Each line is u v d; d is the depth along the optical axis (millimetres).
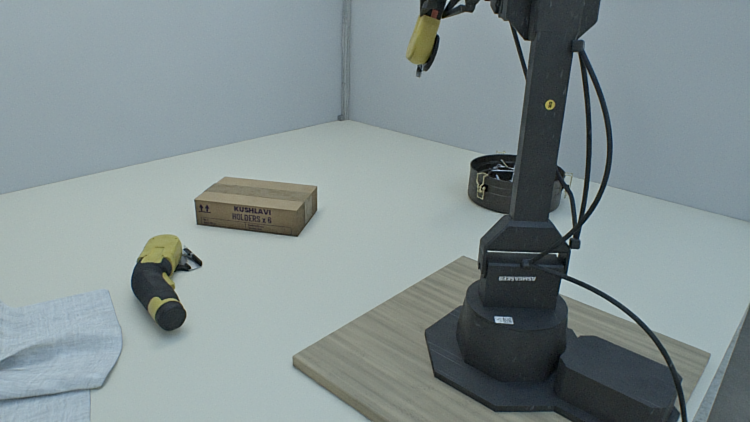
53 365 673
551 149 593
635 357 618
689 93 1186
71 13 1188
